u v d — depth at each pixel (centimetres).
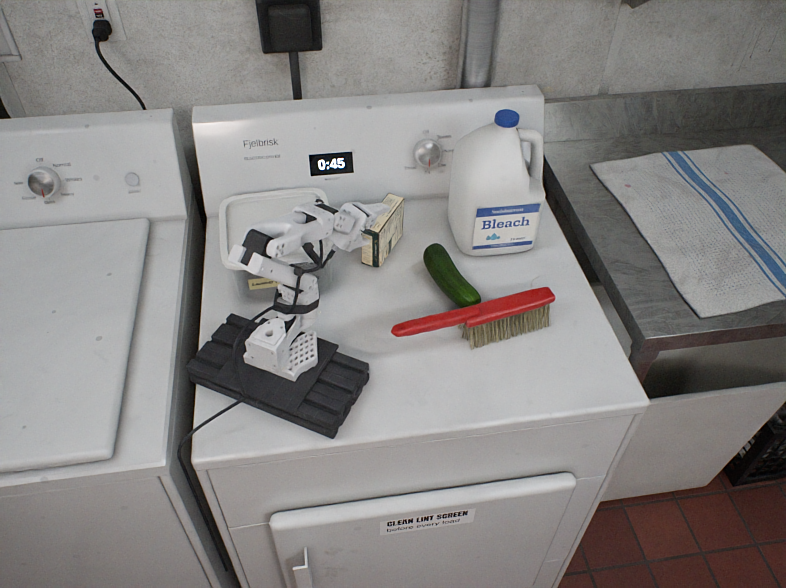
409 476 104.8
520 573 133.2
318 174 128.9
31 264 115.6
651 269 120.6
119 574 113.2
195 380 100.1
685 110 149.4
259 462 94.4
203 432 95.0
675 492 189.1
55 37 120.7
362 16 126.7
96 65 125.4
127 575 114.0
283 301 113.5
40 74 125.0
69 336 104.1
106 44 123.0
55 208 123.9
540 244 125.0
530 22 132.9
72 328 105.3
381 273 118.8
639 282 118.1
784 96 150.9
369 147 128.7
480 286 116.8
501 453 104.1
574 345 107.5
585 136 150.2
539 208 115.4
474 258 122.0
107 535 103.1
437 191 133.7
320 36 124.0
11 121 121.0
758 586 170.9
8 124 120.3
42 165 121.0
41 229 122.2
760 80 151.5
